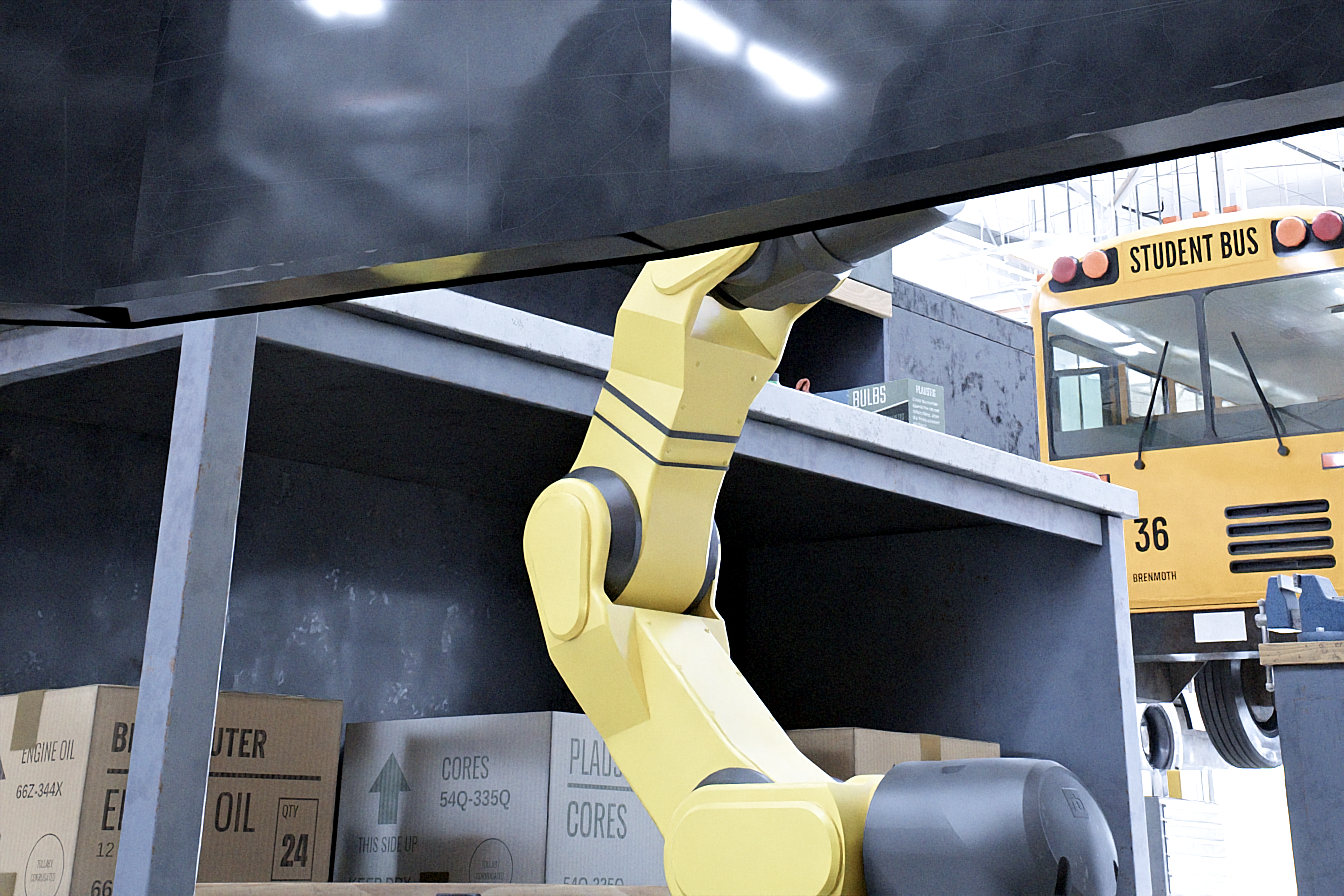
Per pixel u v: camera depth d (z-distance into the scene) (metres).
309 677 3.132
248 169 1.073
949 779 1.862
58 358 2.376
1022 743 3.526
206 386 2.191
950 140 0.870
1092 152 0.811
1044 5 0.861
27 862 2.367
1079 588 3.543
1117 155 0.814
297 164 1.060
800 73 0.930
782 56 0.939
